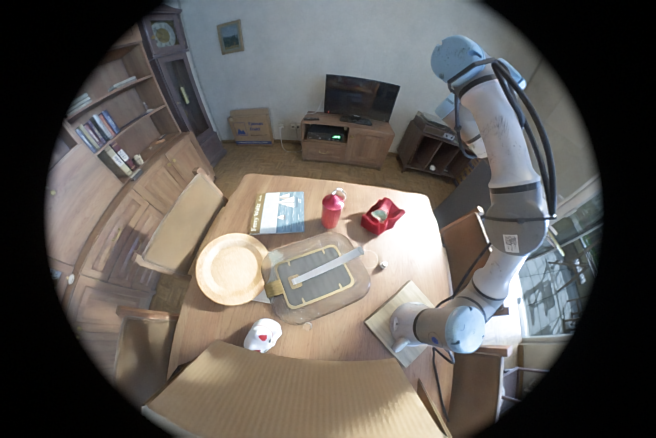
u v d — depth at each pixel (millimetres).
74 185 274
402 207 580
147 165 783
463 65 80
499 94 77
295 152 2002
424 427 57
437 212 1430
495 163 111
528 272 1072
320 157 1787
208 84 1308
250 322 330
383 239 495
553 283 907
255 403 96
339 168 1840
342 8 641
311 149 1699
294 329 331
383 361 188
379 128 1442
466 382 199
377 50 974
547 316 671
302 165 1838
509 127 83
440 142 1373
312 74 1285
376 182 1737
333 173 1778
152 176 803
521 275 1061
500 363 154
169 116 893
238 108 1660
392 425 70
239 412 77
